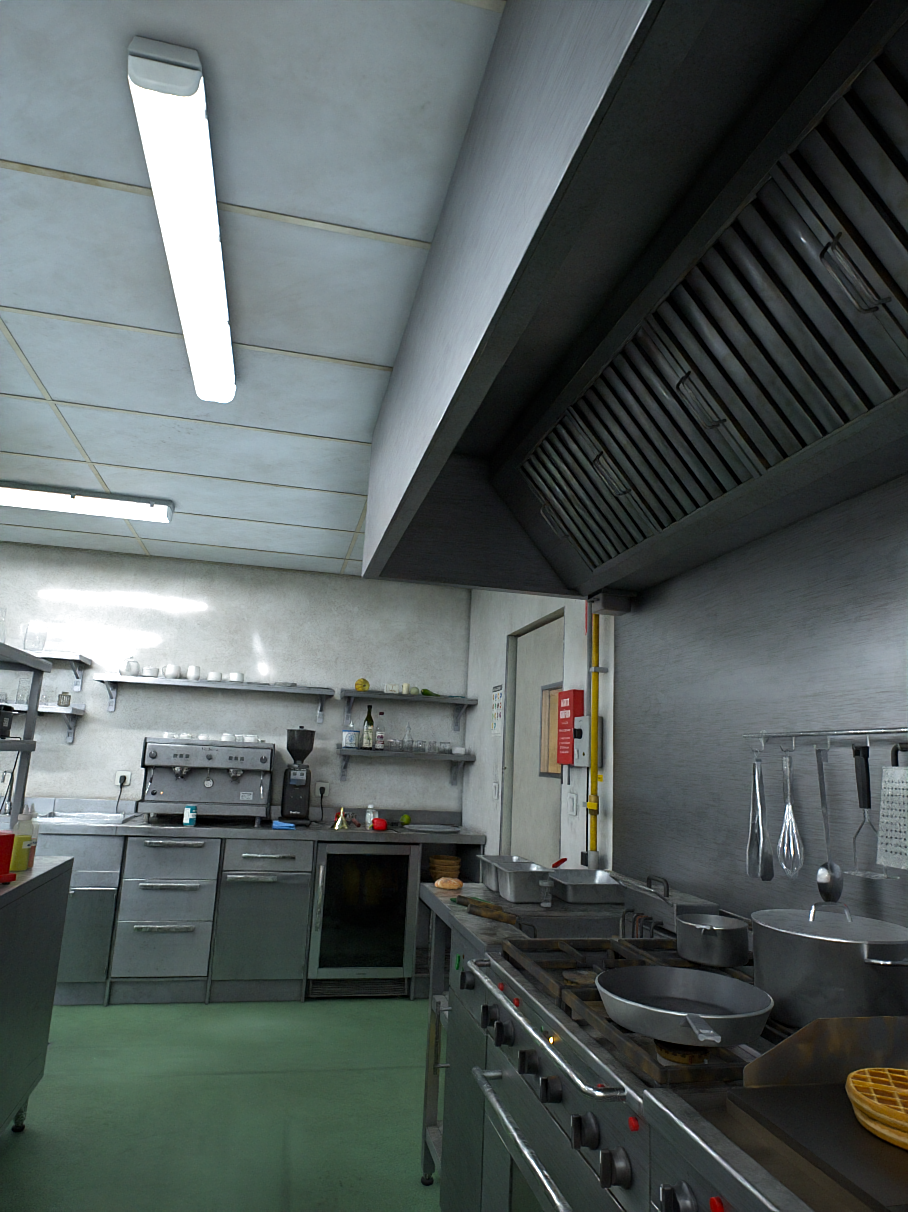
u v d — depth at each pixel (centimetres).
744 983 133.6
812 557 189.9
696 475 198.2
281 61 137.3
